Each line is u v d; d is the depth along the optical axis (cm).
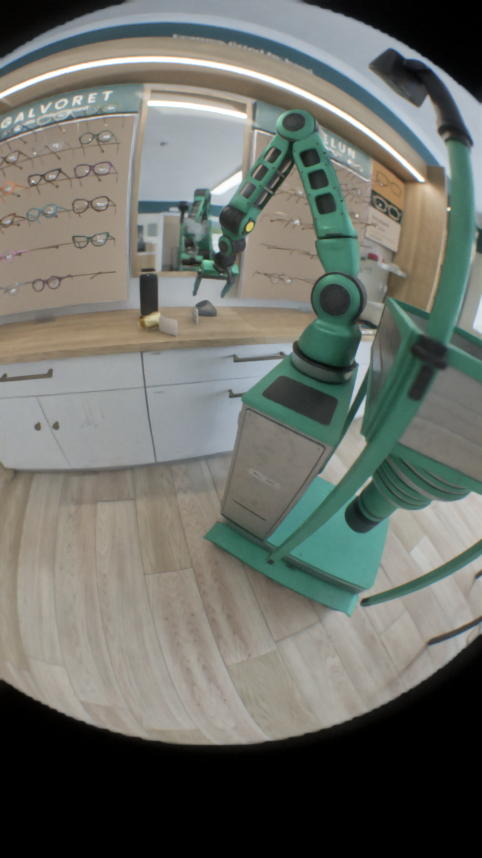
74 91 32.5
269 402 41.9
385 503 42.3
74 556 61.8
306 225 88.7
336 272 41.3
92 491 92.1
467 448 15.9
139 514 86.6
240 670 28.4
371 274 127.5
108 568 61.7
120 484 98.9
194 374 82.9
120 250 81.0
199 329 80.9
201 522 86.9
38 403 69.5
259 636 41.9
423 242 94.8
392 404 22.6
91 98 37.4
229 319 93.8
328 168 32.3
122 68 27.2
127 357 71.9
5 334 69.6
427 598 32.2
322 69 39.1
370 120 48.0
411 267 110.4
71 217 66.9
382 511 43.3
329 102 44.0
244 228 53.5
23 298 75.7
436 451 19.6
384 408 23.5
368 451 25.0
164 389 82.6
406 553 60.1
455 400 16.7
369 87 41.3
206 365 82.4
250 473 50.4
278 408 40.5
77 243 73.5
